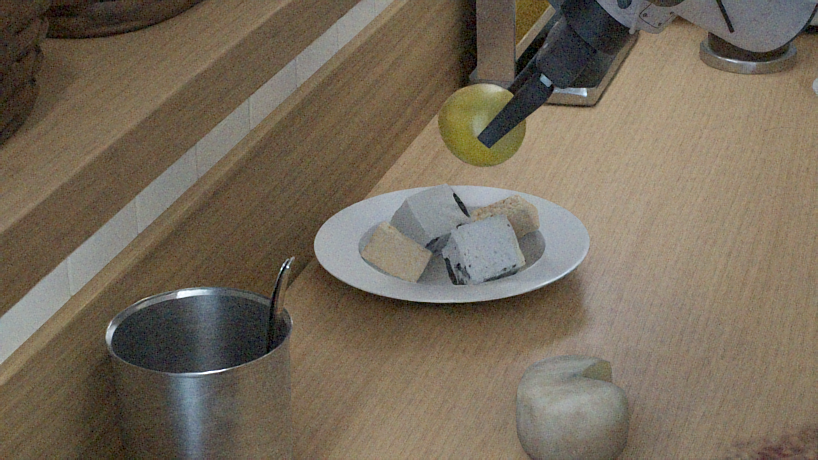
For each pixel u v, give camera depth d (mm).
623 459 1224
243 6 861
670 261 1512
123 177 714
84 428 1147
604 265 1508
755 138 1767
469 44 1941
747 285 1466
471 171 1706
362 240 1498
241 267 1380
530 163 1720
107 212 704
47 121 724
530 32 1952
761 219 1587
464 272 1420
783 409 1279
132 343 1155
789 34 1274
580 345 1379
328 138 1539
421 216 1485
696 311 1426
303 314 1440
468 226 1417
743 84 1914
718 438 1245
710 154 1731
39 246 653
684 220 1589
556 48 1377
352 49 1580
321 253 1460
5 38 671
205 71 781
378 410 1296
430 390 1321
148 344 1168
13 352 1072
